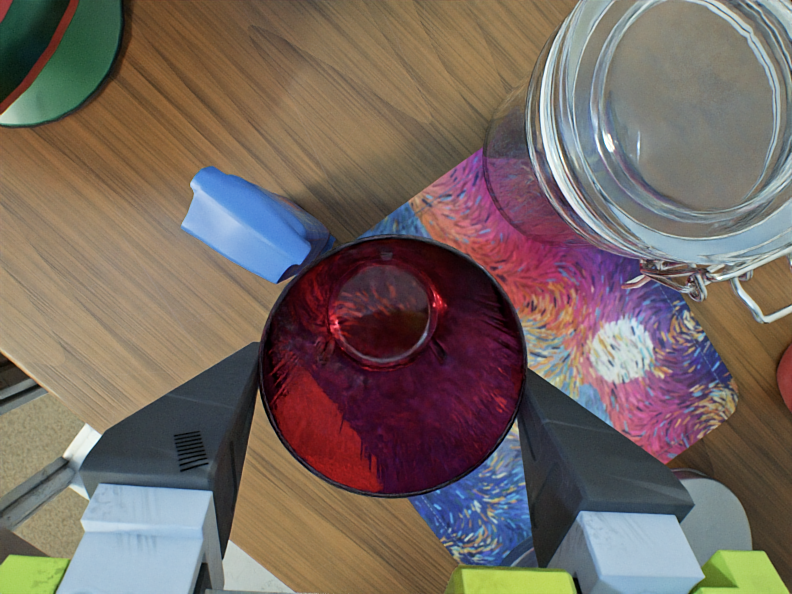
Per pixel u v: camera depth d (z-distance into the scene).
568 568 0.115
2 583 0.098
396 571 0.286
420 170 0.262
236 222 0.148
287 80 0.253
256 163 0.257
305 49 0.252
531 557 0.267
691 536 0.265
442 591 0.289
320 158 0.258
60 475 0.818
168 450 0.107
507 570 0.093
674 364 0.279
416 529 0.284
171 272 0.260
